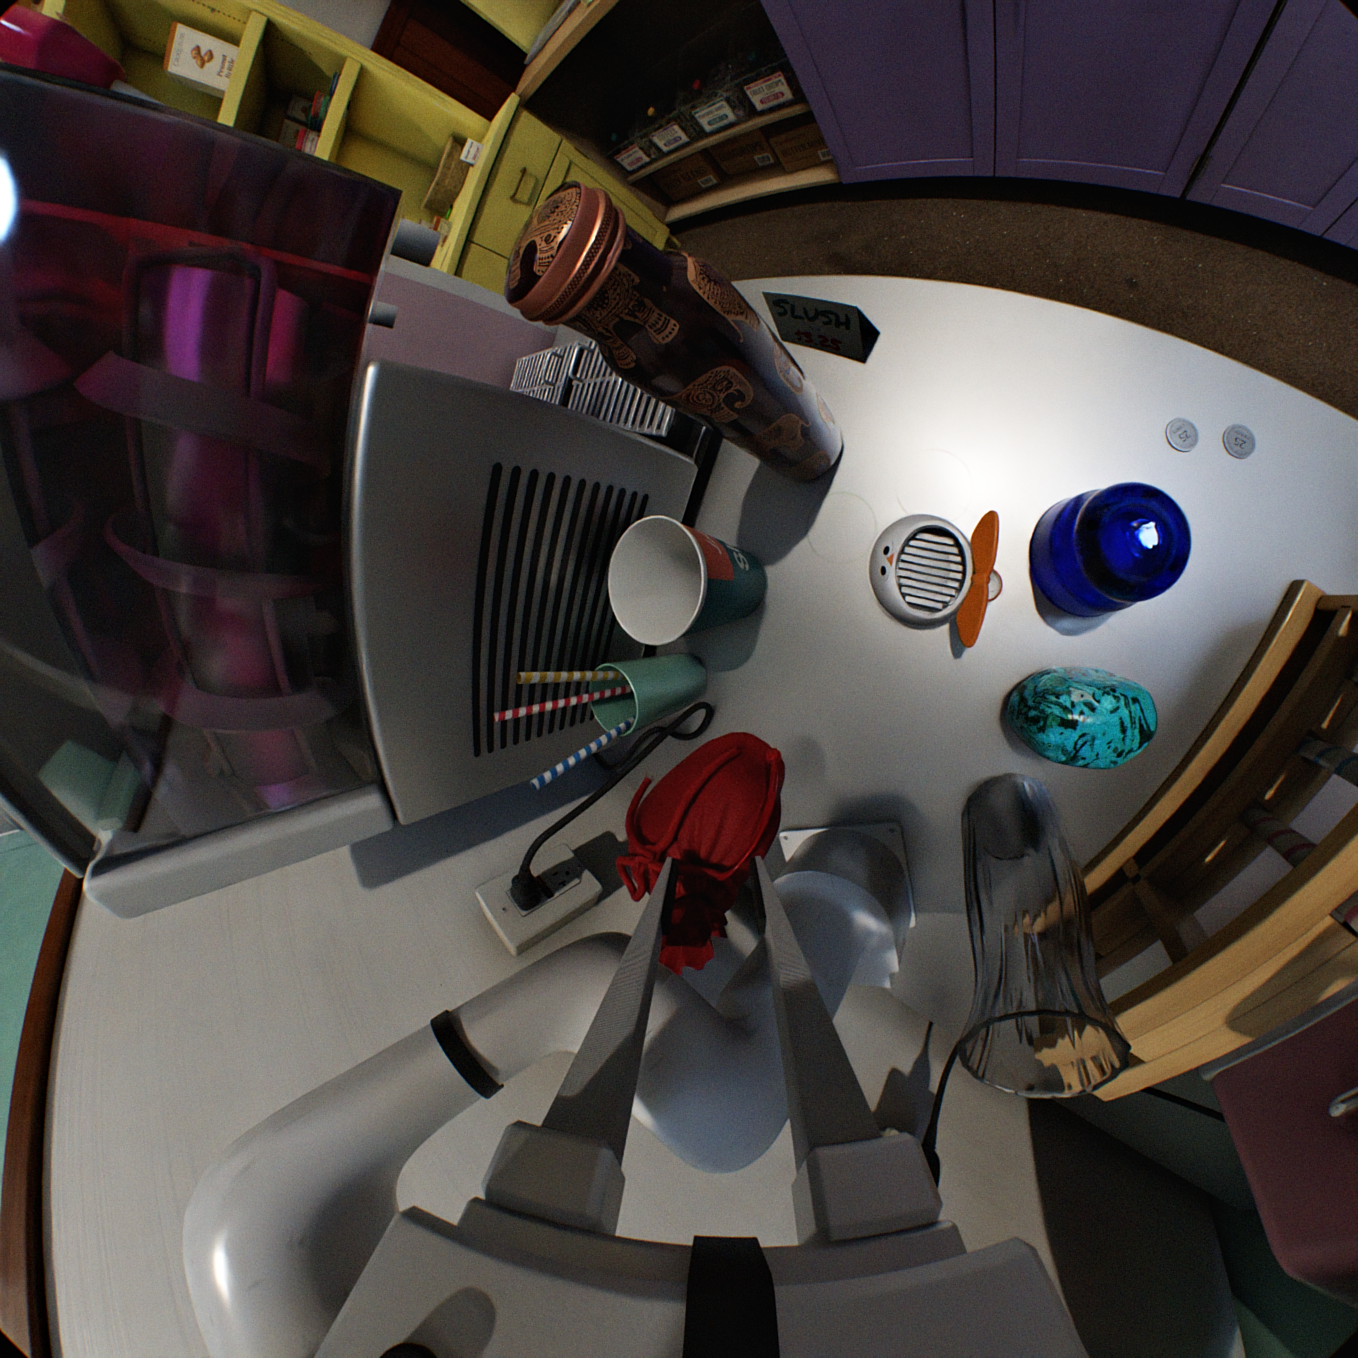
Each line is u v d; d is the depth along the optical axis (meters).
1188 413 0.080
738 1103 0.108
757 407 0.162
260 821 0.158
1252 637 0.078
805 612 0.306
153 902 0.085
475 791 0.310
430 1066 0.083
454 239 0.552
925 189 0.445
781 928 0.077
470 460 0.173
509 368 0.451
